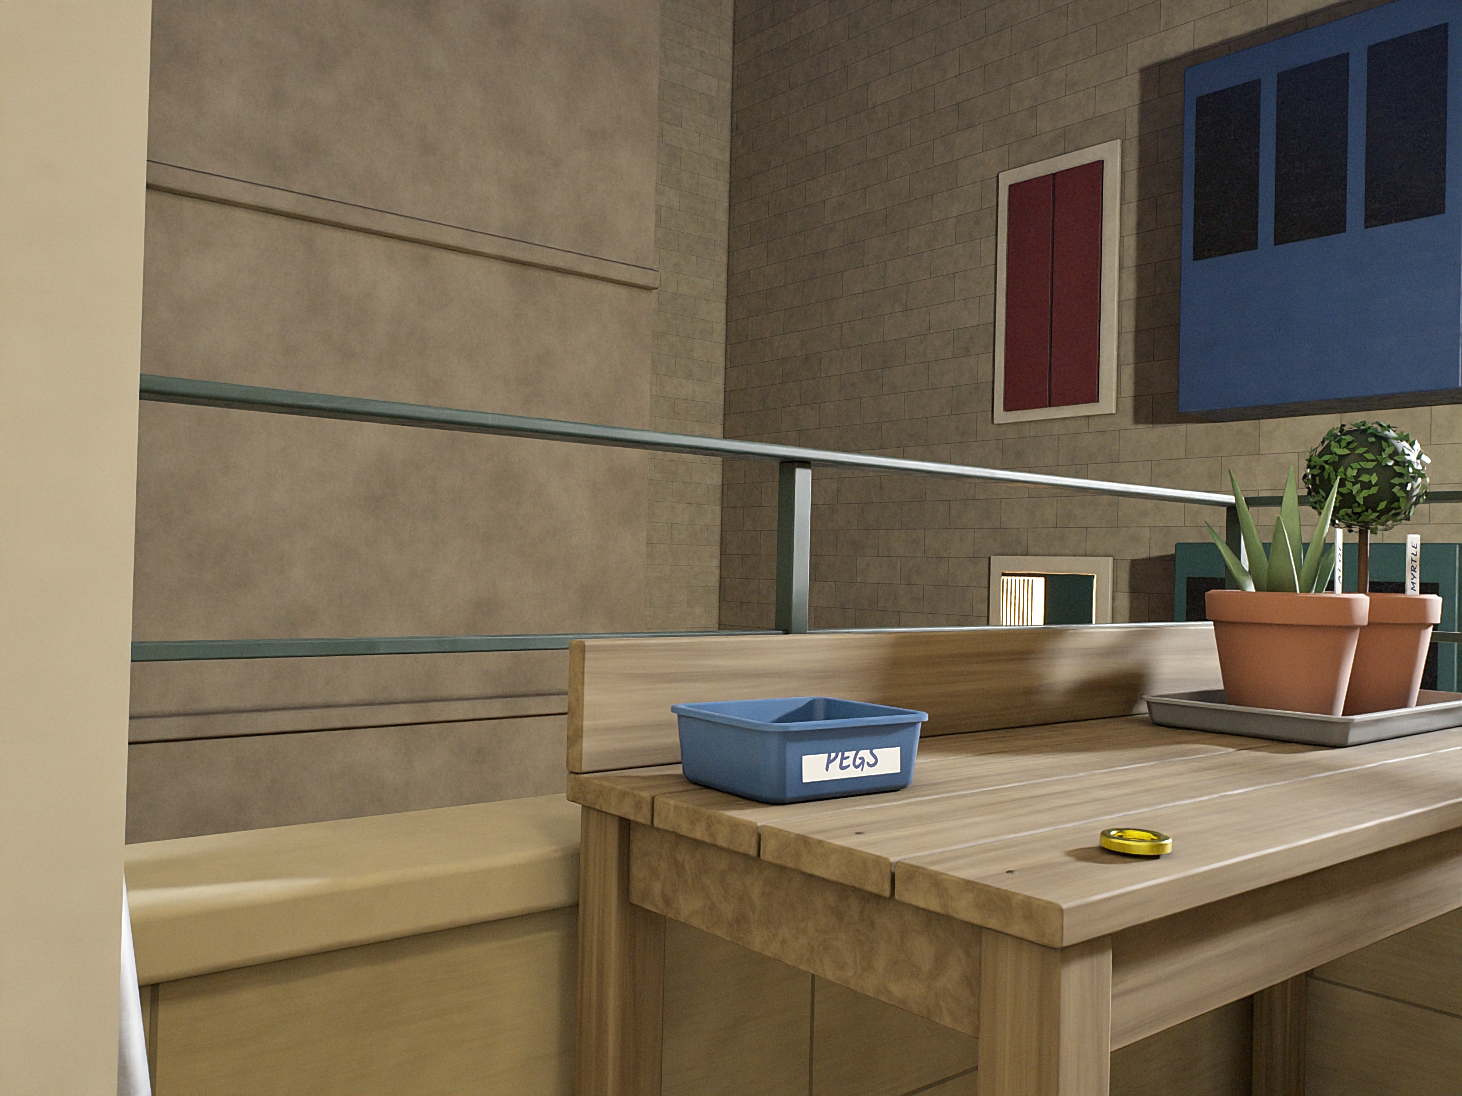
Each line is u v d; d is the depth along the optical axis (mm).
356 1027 769
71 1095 122
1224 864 615
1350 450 1244
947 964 595
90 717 123
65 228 121
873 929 633
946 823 690
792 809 720
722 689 897
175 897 700
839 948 651
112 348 124
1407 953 1375
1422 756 1006
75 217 122
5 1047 118
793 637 943
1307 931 708
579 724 819
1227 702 1171
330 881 747
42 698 120
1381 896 772
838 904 653
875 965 631
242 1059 724
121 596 125
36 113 120
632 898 797
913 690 1031
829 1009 1037
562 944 866
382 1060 780
